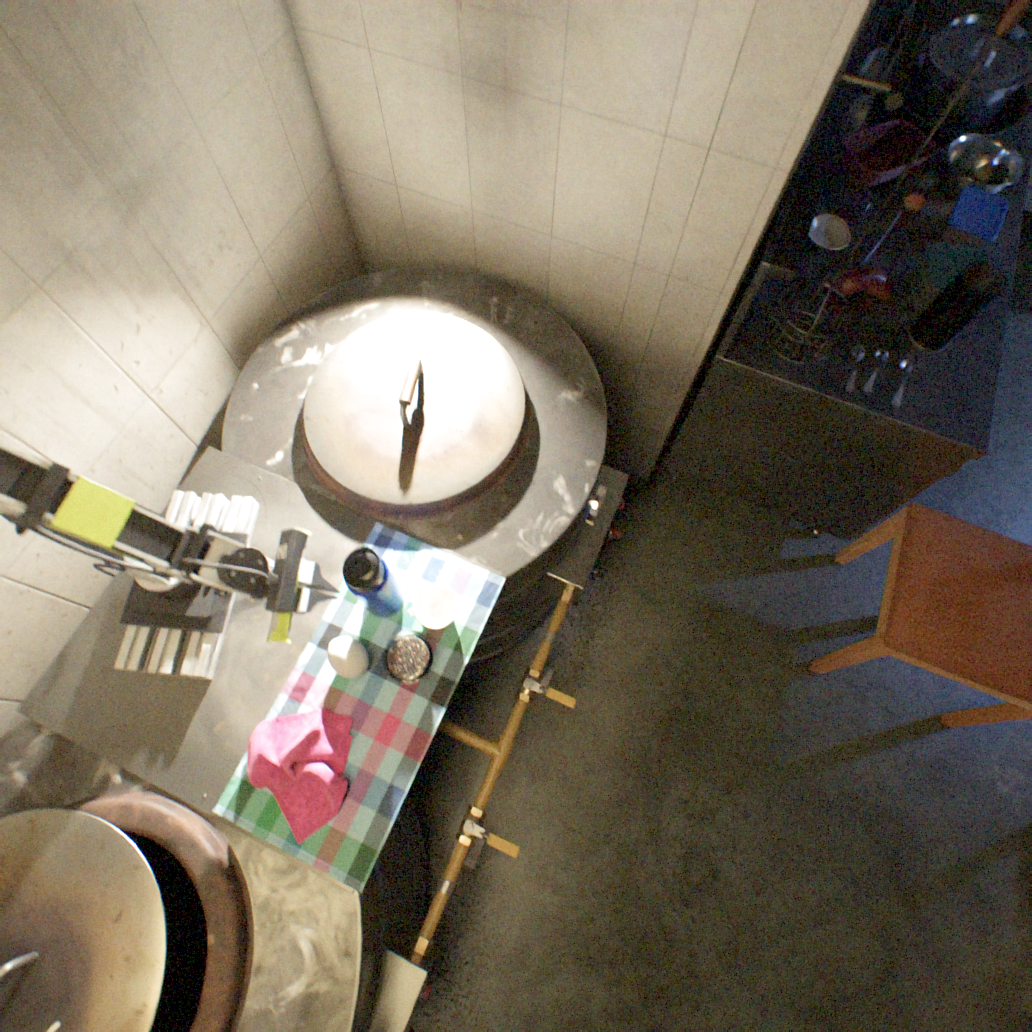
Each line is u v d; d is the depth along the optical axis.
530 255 1.450
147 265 1.084
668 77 0.981
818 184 1.337
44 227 0.899
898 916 1.705
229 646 1.106
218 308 1.285
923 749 1.876
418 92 1.196
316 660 1.095
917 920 1.701
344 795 1.008
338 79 1.248
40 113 0.841
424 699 1.069
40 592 1.136
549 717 1.910
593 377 1.345
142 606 1.072
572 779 1.840
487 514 1.214
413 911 1.431
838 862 1.755
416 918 1.500
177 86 1.010
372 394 1.264
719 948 1.673
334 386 1.278
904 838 1.780
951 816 1.804
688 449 1.950
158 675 1.085
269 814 0.997
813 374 1.514
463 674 1.962
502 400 1.266
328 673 1.086
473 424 1.238
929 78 1.799
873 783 1.837
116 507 0.813
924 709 1.923
